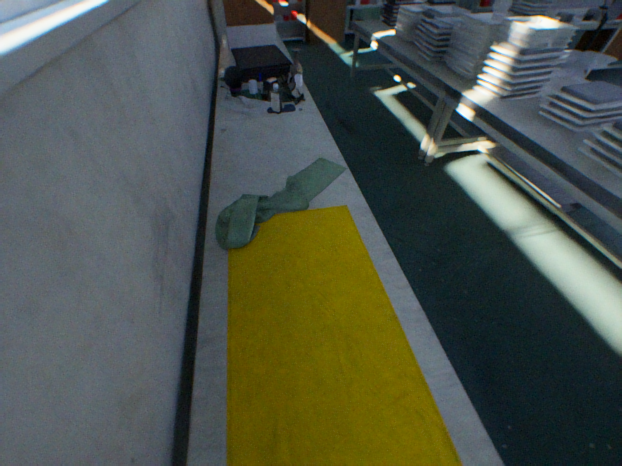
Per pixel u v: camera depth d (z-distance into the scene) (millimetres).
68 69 459
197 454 608
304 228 1075
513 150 1638
